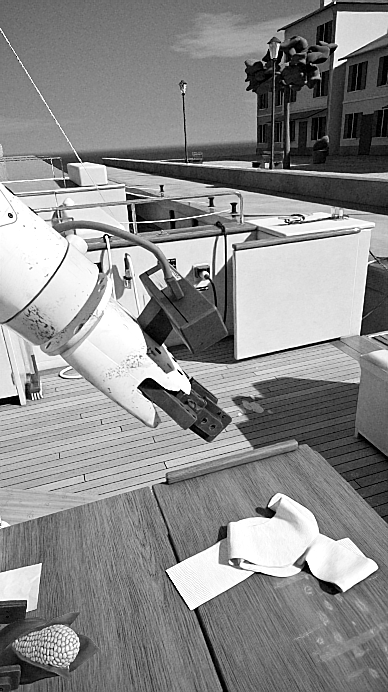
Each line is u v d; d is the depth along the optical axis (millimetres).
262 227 3082
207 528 803
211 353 3145
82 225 327
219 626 641
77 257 311
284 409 2445
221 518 822
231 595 683
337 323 3123
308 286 2923
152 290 372
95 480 2007
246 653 606
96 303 317
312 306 2994
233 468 945
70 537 806
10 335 2499
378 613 646
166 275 330
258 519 812
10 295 284
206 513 835
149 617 660
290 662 593
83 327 309
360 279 3114
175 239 2993
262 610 659
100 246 2853
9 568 756
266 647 611
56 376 2955
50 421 2466
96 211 6525
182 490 893
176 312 325
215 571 719
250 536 767
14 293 284
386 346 3119
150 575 723
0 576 743
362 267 3082
